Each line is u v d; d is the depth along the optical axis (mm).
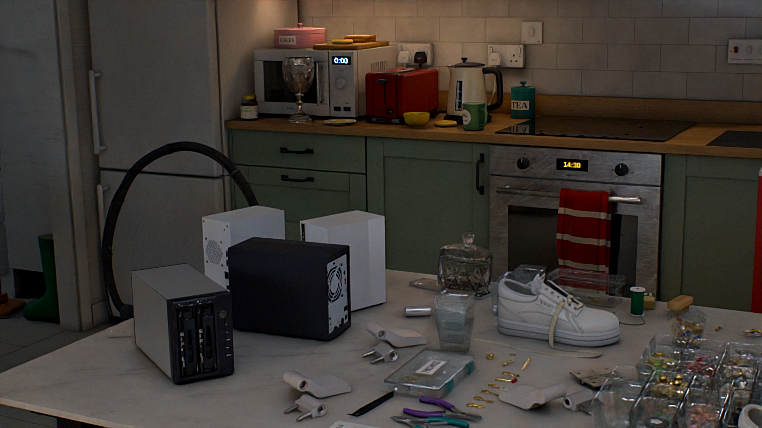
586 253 3615
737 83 3949
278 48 4380
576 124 3968
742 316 2187
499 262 3862
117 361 1988
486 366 1930
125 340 2105
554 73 4259
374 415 1721
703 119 4016
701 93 4015
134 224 4524
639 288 2199
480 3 4344
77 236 4531
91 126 4571
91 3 4403
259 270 2098
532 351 2003
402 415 1720
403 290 2411
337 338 2095
